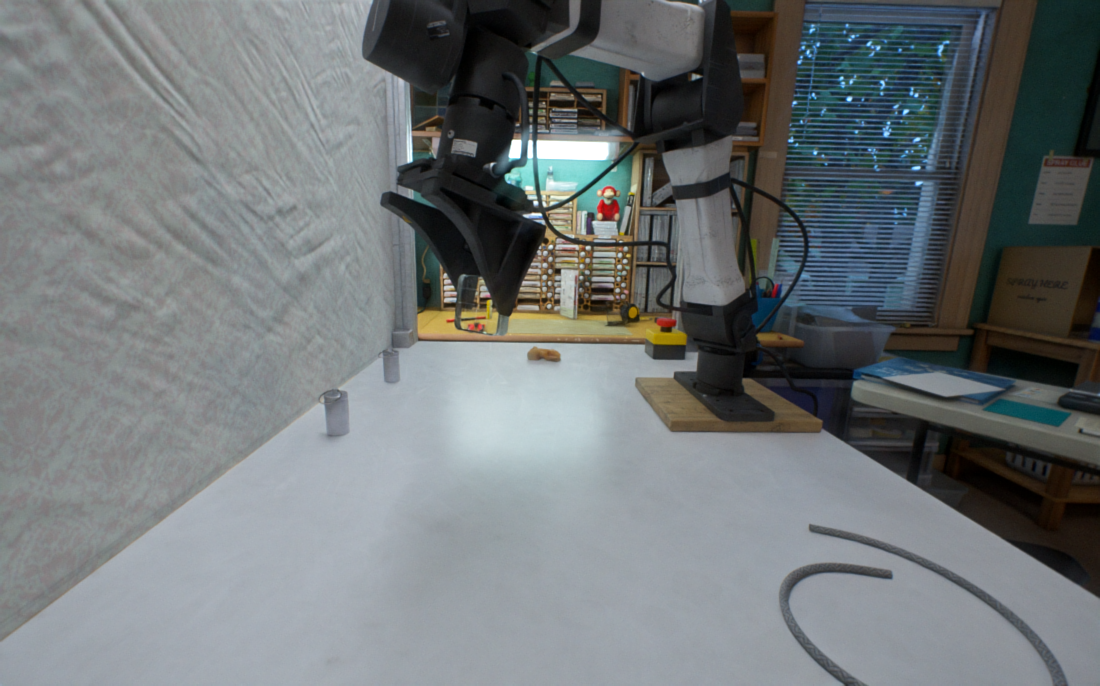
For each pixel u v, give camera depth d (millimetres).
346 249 742
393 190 972
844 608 294
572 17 374
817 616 287
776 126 1908
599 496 421
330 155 677
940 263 2079
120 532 332
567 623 277
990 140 1928
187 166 393
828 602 299
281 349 549
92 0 305
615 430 575
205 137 414
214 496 406
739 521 387
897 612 292
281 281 546
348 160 745
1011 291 1957
